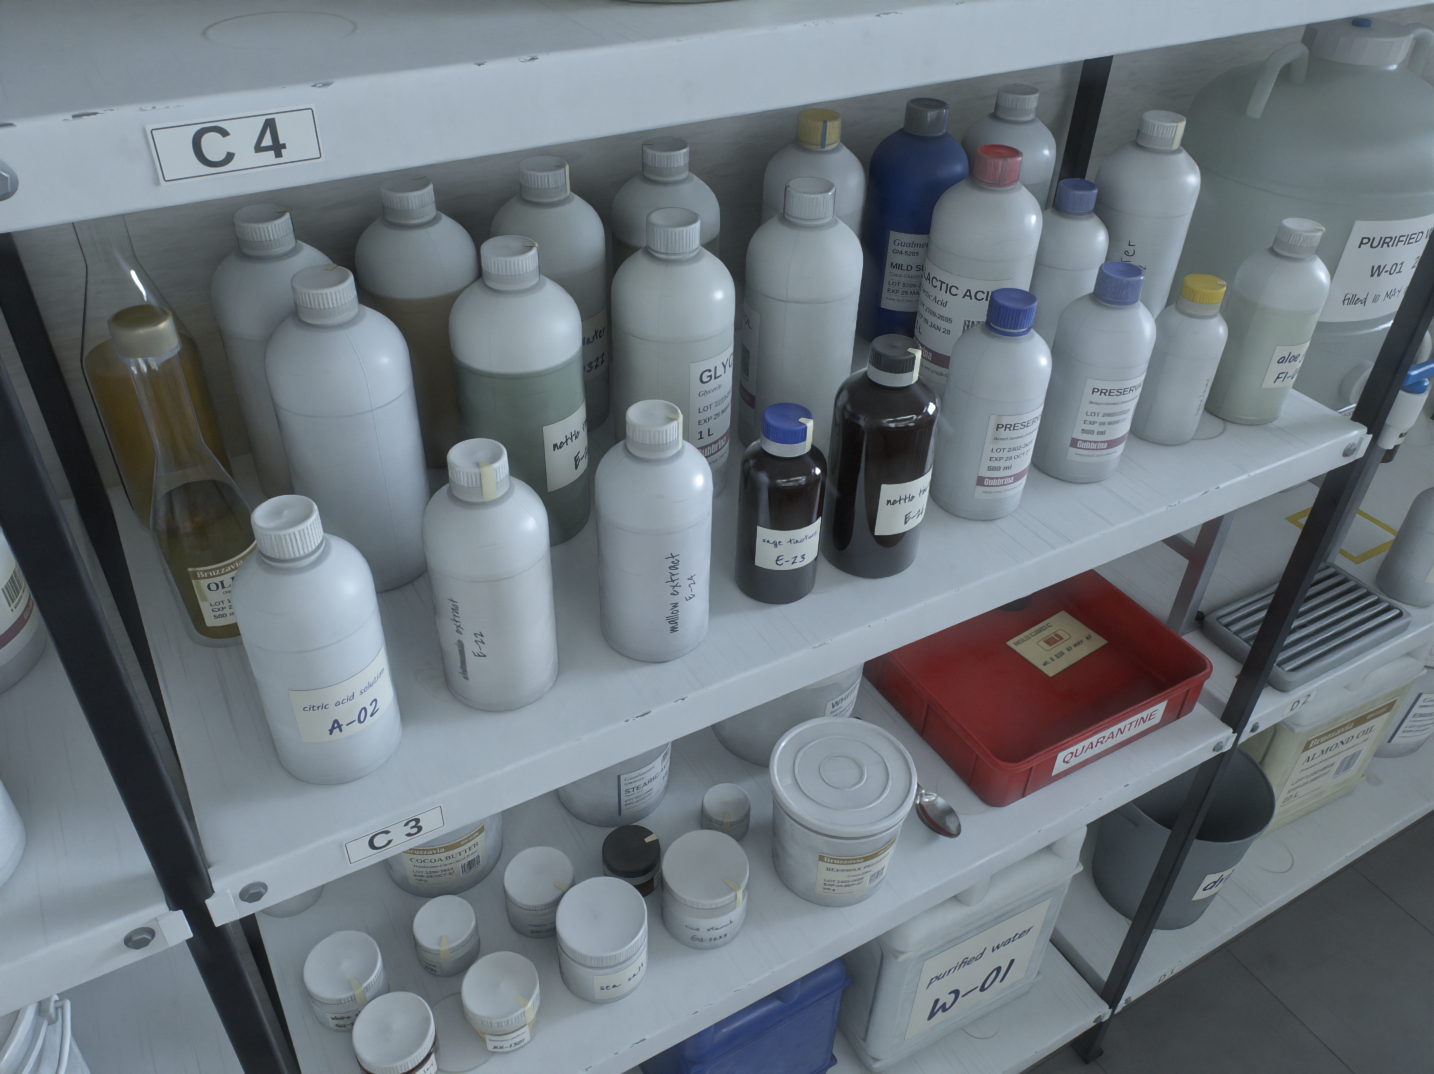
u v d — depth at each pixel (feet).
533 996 3.095
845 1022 5.086
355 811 2.179
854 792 3.373
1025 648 4.474
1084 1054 5.624
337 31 1.589
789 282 2.819
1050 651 4.464
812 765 3.451
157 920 2.009
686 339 2.664
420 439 2.589
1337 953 6.147
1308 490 5.424
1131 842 5.418
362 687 2.118
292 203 2.907
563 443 2.671
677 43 1.609
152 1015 3.213
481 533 2.124
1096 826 6.173
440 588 2.214
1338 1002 5.920
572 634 2.587
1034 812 3.858
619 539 2.325
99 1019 3.200
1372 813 6.290
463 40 1.568
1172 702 4.082
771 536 2.554
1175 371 3.136
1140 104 4.268
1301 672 4.310
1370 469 4.624
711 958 3.396
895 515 2.646
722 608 2.670
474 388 2.559
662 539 2.302
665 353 2.682
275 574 1.969
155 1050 3.133
